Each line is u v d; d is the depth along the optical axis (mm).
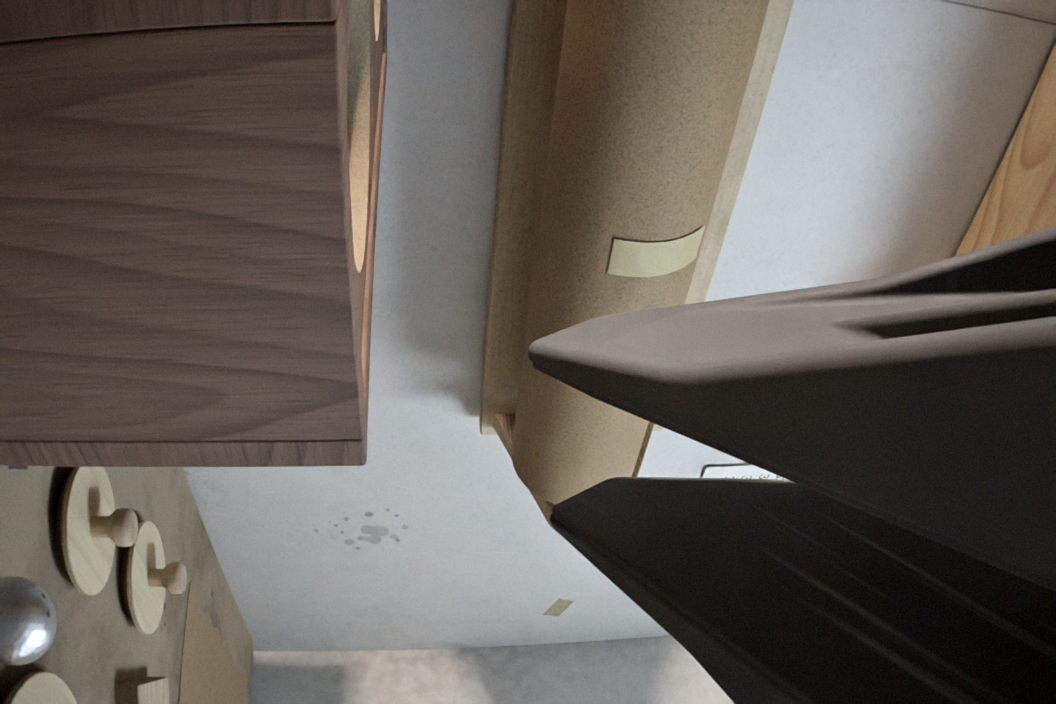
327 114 182
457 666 1083
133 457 264
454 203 570
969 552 60
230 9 160
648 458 814
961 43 503
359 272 284
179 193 192
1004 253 92
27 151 176
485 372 670
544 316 509
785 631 91
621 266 451
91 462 264
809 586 97
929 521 62
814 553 102
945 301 95
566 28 392
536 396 558
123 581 559
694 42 355
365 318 305
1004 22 491
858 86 526
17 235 193
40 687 383
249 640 1006
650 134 391
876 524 105
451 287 626
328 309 225
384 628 1037
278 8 161
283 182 194
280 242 207
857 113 542
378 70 401
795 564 100
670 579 100
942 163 578
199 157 185
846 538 103
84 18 155
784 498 112
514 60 473
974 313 77
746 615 94
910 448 61
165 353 231
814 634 90
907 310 85
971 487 57
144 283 211
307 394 250
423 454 774
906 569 97
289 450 269
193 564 767
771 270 645
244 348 233
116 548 557
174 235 201
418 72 493
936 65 515
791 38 496
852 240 629
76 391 238
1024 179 550
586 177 422
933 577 95
